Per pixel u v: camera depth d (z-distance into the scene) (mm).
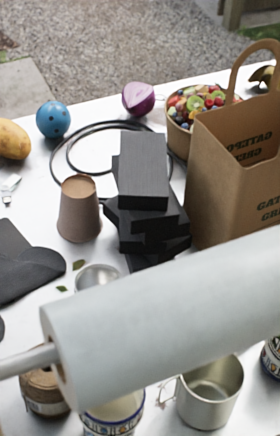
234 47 3141
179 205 954
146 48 3095
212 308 508
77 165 1177
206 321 505
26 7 3335
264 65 1349
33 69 2931
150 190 889
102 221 1079
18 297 968
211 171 924
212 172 922
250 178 864
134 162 927
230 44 3159
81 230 1035
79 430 825
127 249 953
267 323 529
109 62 2996
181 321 499
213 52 3099
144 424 835
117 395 499
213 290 513
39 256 1016
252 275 525
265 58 3087
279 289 527
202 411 788
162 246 948
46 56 3011
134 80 2902
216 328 509
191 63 3021
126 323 488
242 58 888
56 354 496
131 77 2917
